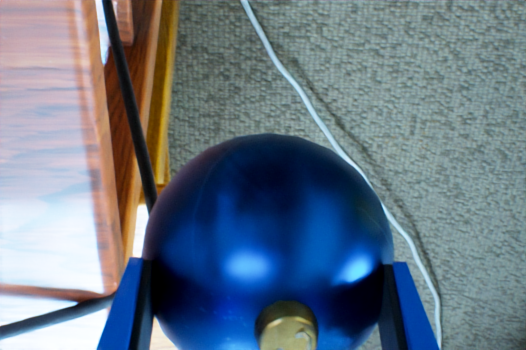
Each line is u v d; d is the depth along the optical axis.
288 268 0.219
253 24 1.222
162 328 0.241
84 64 0.294
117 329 0.209
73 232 0.341
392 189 1.431
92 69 0.299
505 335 1.668
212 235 0.222
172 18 1.068
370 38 1.250
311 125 1.346
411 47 1.260
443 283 1.574
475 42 1.257
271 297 0.219
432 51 1.265
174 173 1.402
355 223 0.228
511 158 1.394
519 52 1.269
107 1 0.488
